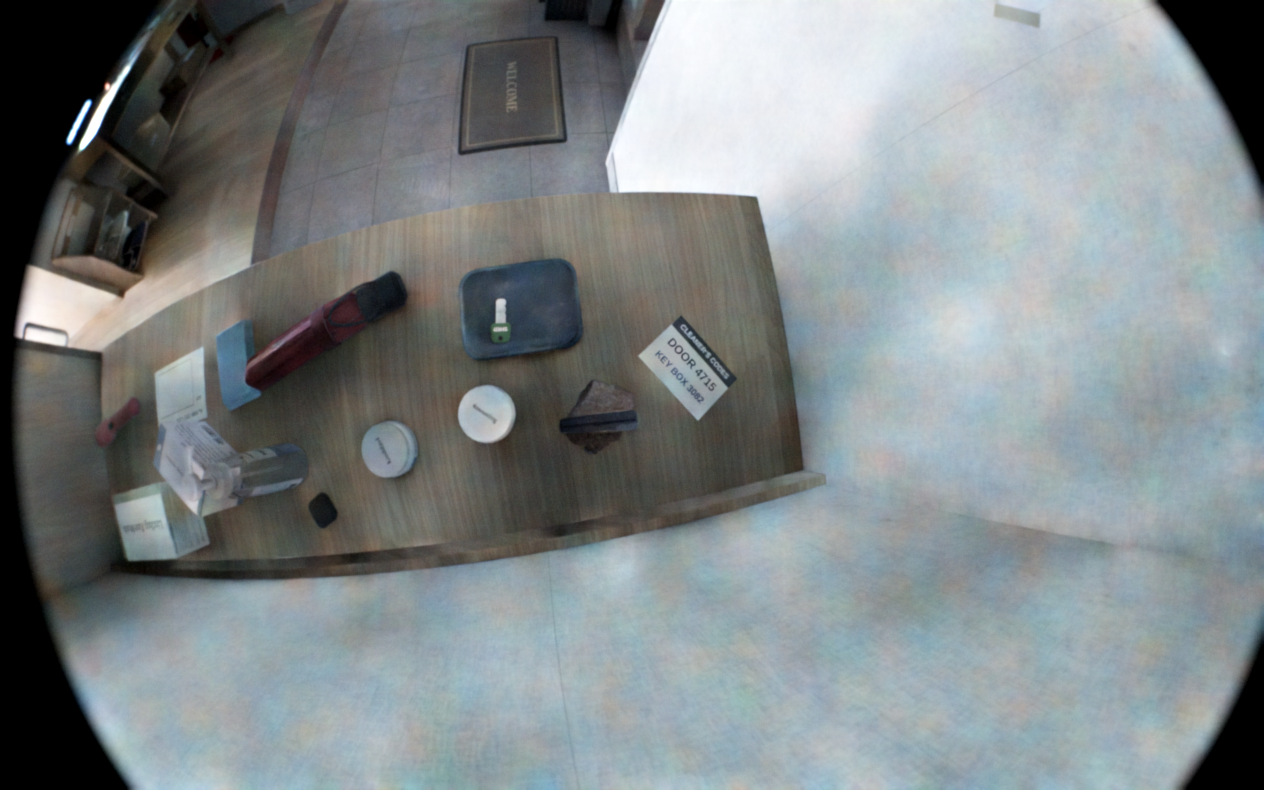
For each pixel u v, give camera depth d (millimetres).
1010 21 113
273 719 108
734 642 210
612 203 477
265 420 354
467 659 210
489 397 406
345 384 390
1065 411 192
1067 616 119
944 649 148
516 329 443
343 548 385
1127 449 139
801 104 389
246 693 118
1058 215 163
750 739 131
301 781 76
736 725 141
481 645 228
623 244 481
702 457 507
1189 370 84
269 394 356
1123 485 142
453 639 235
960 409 294
